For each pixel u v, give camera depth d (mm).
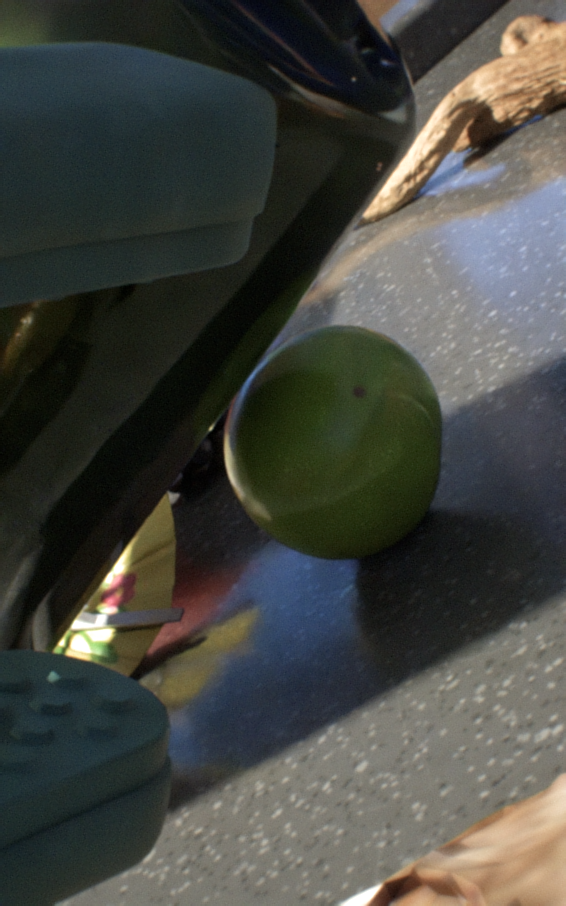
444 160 542
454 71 598
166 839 353
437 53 616
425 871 208
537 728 313
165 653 411
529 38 536
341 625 376
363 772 333
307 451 368
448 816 309
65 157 132
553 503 364
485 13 621
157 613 416
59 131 132
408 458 371
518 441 391
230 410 382
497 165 515
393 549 387
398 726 337
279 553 415
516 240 469
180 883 339
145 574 425
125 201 137
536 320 429
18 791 150
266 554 419
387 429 369
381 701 347
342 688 358
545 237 460
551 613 336
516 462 385
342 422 367
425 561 376
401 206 532
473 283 464
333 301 509
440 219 509
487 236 482
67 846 154
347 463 367
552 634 331
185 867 342
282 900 318
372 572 385
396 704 343
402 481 371
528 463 381
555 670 322
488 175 513
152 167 138
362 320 488
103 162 135
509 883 201
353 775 334
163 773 163
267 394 373
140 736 160
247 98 146
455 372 433
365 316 488
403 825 314
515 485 378
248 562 421
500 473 385
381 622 368
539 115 525
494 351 429
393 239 518
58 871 154
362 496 369
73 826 154
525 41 537
